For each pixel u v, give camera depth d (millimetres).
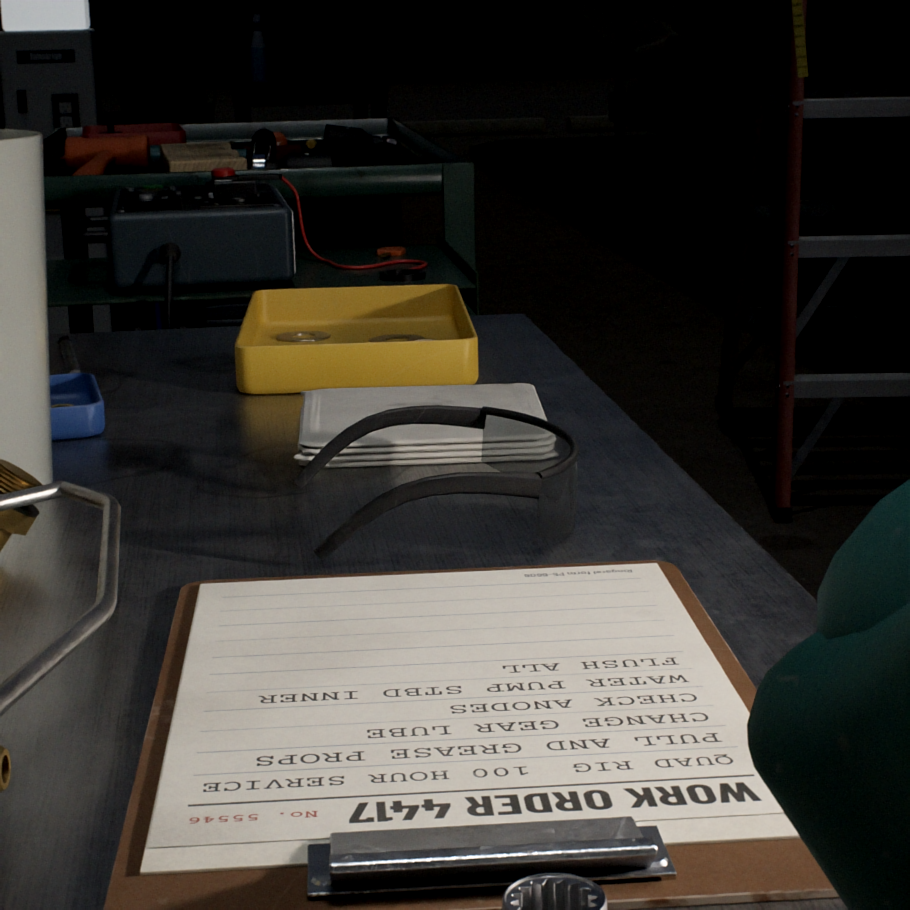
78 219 1813
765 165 8925
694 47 8409
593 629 728
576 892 434
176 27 6217
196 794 582
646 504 928
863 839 56
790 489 3702
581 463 1015
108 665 715
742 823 553
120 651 730
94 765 619
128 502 955
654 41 9944
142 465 1034
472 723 635
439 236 1969
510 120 15529
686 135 8434
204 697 665
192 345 1410
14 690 587
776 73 7151
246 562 845
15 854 554
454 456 1017
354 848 533
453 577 800
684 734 621
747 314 4570
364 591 783
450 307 1465
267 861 536
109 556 726
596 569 806
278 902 514
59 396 1194
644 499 938
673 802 568
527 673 682
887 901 56
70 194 1931
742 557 835
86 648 734
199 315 2807
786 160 3750
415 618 747
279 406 1182
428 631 731
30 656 727
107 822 575
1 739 643
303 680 680
